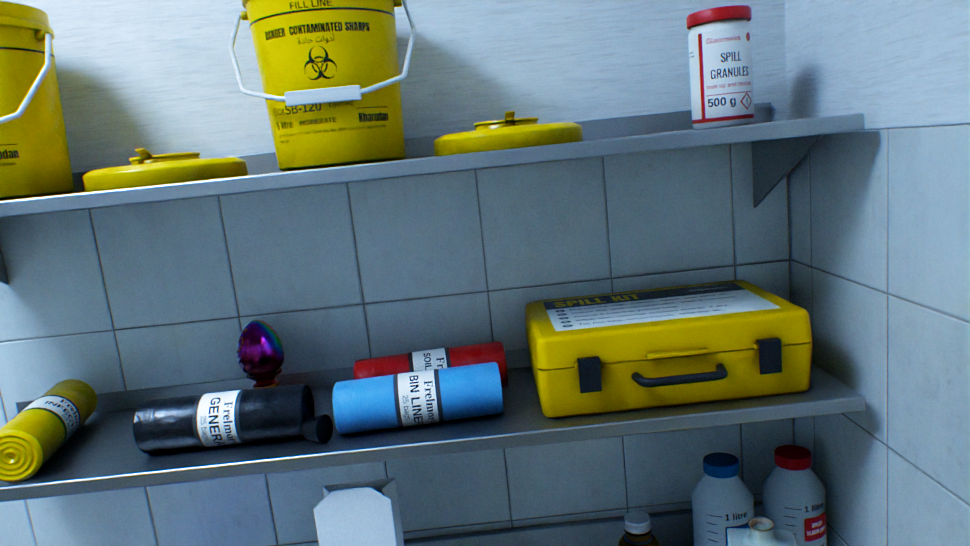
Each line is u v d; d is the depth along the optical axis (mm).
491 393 920
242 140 1075
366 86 868
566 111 1079
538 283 1128
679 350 899
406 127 1078
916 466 843
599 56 1066
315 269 1114
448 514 1196
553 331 925
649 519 1077
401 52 1058
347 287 1121
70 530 1184
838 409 891
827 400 890
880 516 935
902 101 793
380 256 1113
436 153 928
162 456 929
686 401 916
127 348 1130
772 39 1068
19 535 1183
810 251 1060
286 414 912
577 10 1053
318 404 1069
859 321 937
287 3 829
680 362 903
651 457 1187
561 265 1123
